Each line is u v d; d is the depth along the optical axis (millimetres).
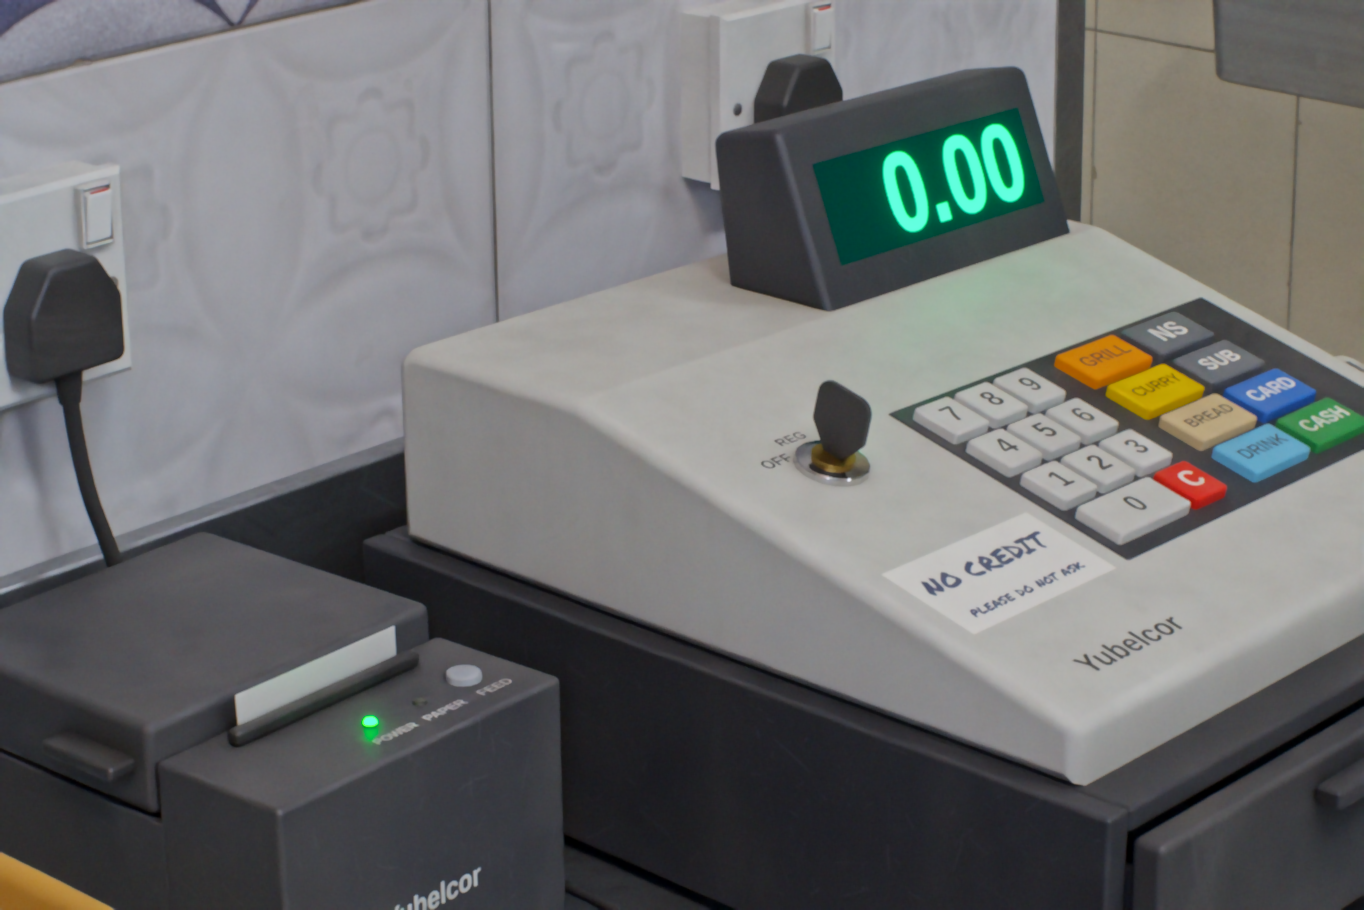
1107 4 3889
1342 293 3765
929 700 1131
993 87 1418
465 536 1290
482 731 1116
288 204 1378
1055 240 1428
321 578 1202
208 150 1337
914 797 1134
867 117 1359
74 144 1282
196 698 1098
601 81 1509
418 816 1098
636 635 1226
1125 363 1319
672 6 1535
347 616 1167
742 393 1251
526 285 1503
